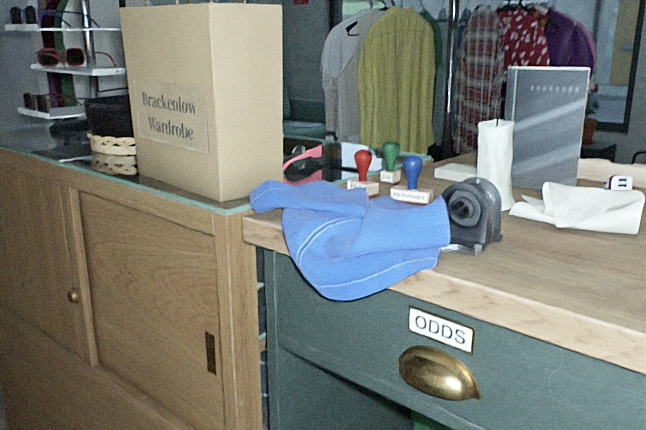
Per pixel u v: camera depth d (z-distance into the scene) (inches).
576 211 29.98
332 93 133.54
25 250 54.46
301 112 209.16
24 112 57.15
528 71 35.54
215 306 37.83
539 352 23.34
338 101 127.78
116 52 129.09
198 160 35.78
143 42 37.60
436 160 180.59
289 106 210.13
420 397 28.04
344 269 26.75
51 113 56.53
